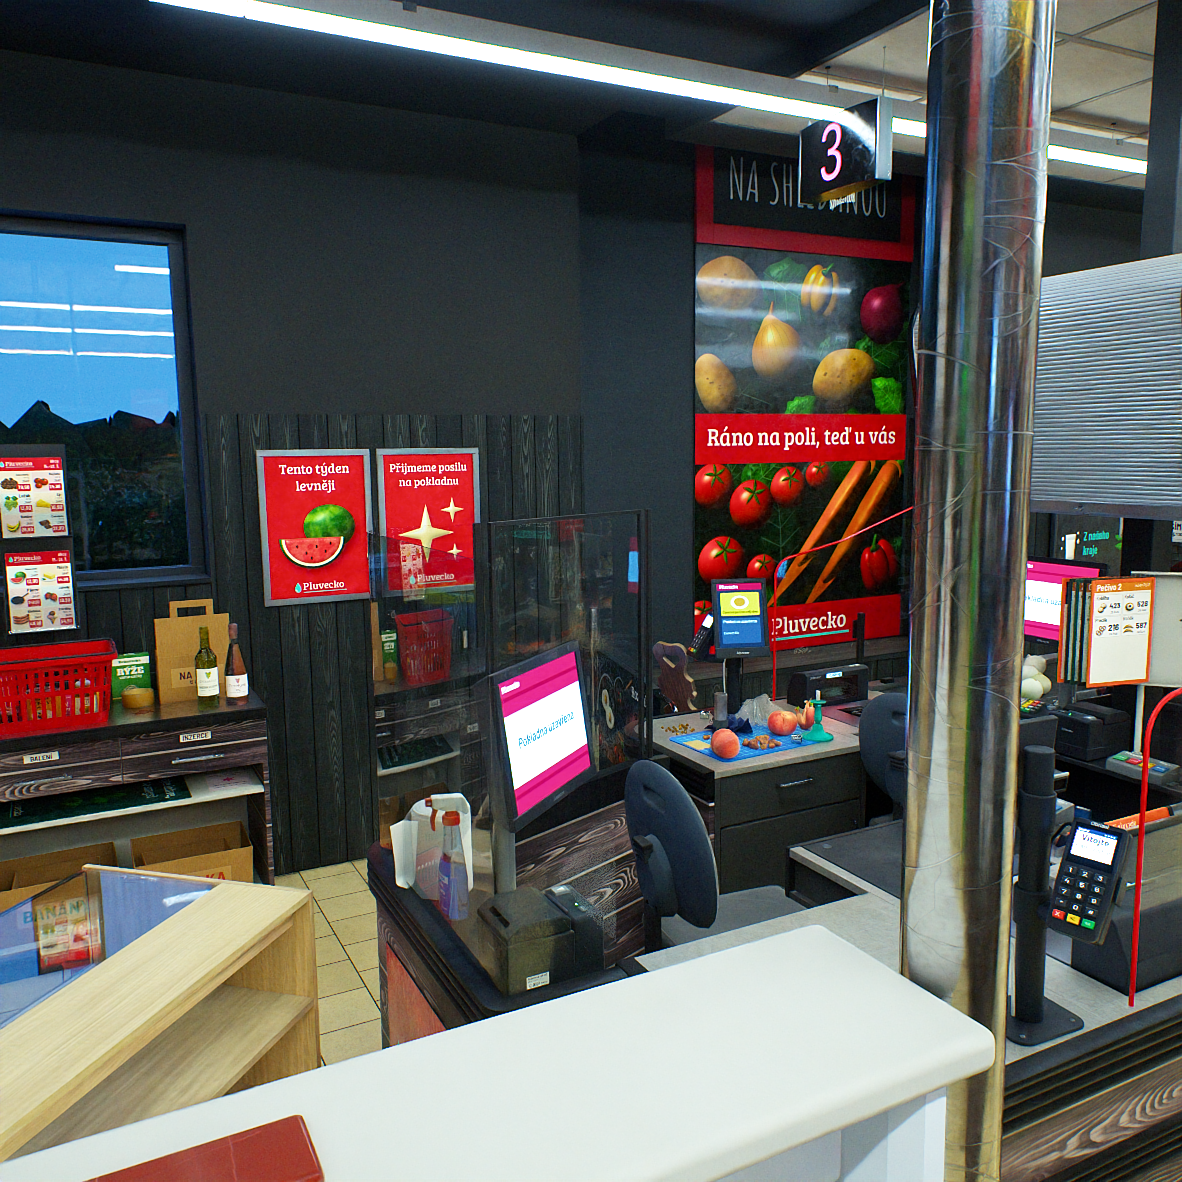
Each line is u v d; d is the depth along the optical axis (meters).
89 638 3.824
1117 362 2.685
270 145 3.945
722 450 5.452
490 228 4.392
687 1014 0.289
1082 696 3.742
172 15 3.248
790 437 5.653
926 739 0.298
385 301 4.219
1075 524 5.748
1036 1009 1.670
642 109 4.189
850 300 5.736
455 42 2.893
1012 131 0.268
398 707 4.419
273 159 3.956
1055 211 5.578
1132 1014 1.702
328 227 4.080
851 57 3.446
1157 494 2.696
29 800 3.632
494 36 2.940
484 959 1.901
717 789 2.983
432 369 4.345
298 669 4.200
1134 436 2.705
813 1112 0.251
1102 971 1.811
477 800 4.648
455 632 4.502
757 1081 0.259
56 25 3.323
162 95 3.755
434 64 3.674
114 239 3.865
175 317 3.978
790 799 3.126
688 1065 0.266
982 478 0.281
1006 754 0.294
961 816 0.295
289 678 4.187
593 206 4.952
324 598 4.200
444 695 4.512
